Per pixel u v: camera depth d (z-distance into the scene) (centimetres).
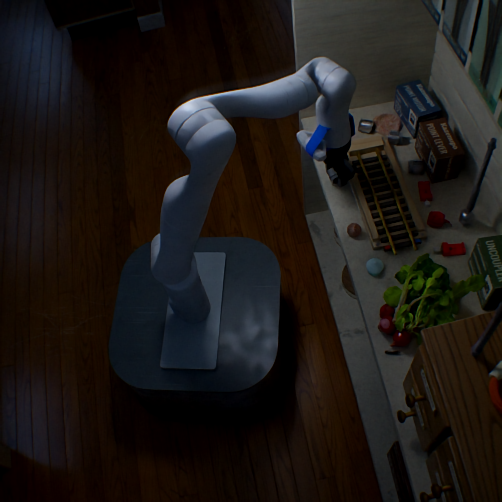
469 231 128.8
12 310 200.0
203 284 161.1
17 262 210.4
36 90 259.4
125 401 178.3
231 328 154.5
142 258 169.0
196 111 94.5
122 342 156.1
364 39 131.8
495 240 115.1
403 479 131.5
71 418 177.2
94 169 228.7
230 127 95.4
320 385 173.8
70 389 182.3
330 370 175.9
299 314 186.6
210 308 157.1
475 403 84.6
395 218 130.6
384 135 144.3
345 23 126.8
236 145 225.9
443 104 141.4
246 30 262.0
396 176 136.2
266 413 169.5
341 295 175.1
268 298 157.7
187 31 266.8
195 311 149.8
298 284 192.1
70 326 194.1
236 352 150.9
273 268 162.2
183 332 154.4
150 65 257.1
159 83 249.9
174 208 109.6
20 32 286.9
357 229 129.4
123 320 159.4
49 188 226.8
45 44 277.5
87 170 229.0
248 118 232.5
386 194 134.2
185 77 249.8
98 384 182.2
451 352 89.3
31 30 286.2
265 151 222.6
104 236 211.4
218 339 152.5
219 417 169.7
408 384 105.5
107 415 176.6
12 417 179.3
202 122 93.7
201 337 153.1
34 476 168.7
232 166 220.7
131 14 269.4
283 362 173.2
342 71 108.2
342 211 135.6
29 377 186.0
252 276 161.7
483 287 116.2
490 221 129.2
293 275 194.1
